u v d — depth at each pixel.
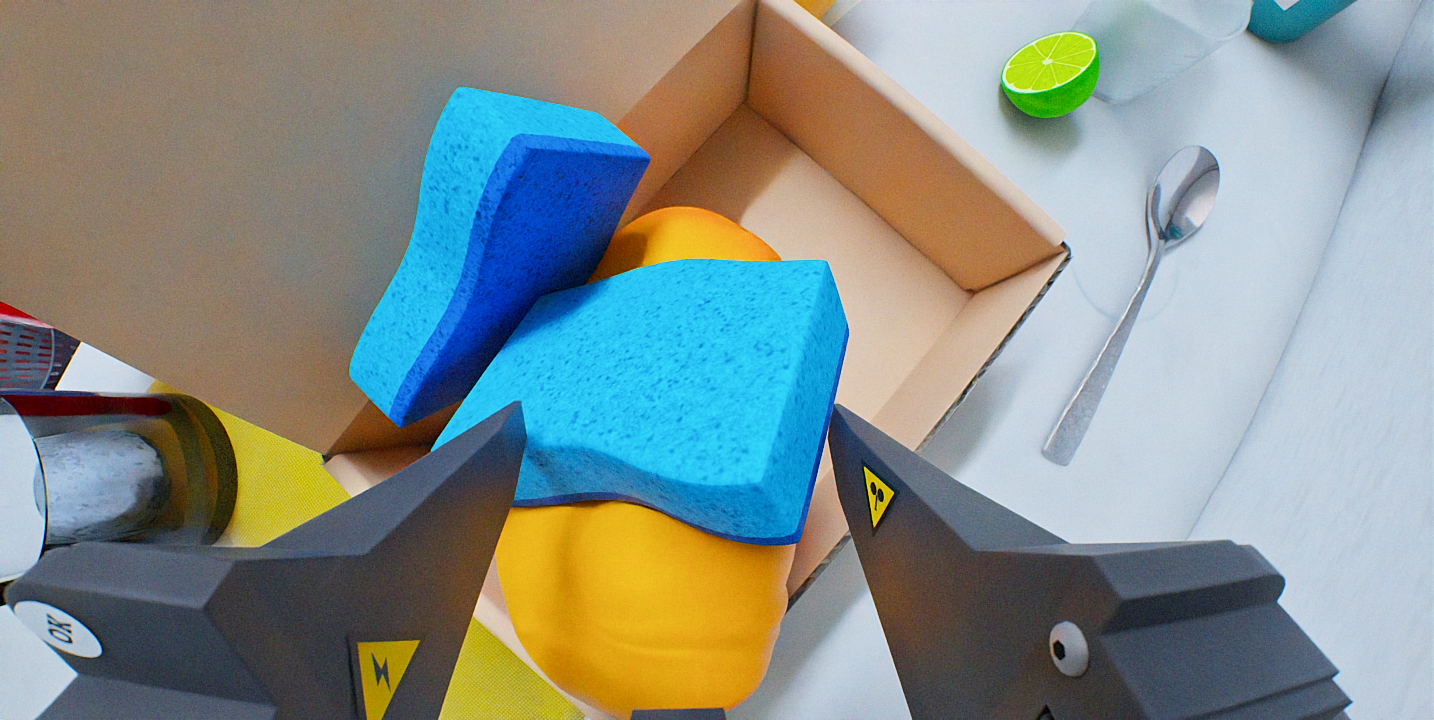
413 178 0.160
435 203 0.131
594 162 0.143
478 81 0.158
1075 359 0.275
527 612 0.147
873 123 0.215
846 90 0.210
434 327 0.147
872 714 0.260
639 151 0.168
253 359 0.153
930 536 0.086
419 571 0.080
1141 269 0.279
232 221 0.134
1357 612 0.167
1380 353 0.219
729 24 0.202
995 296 0.236
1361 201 0.278
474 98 0.118
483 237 0.129
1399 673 0.143
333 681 0.061
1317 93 0.292
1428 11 0.298
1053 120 0.284
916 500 0.089
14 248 0.103
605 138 0.155
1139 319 0.277
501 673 0.256
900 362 0.269
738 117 0.276
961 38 0.286
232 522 0.258
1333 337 0.253
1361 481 0.196
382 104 0.145
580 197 0.151
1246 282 0.281
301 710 0.054
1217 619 0.053
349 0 0.128
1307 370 0.260
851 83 0.204
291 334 0.157
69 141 0.102
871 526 0.105
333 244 0.154
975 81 0.284
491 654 0.257
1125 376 0.275
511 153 0.118
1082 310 0.277
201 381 0.146
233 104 0.122
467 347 0.159
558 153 0.127
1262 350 0.278
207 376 0.146
